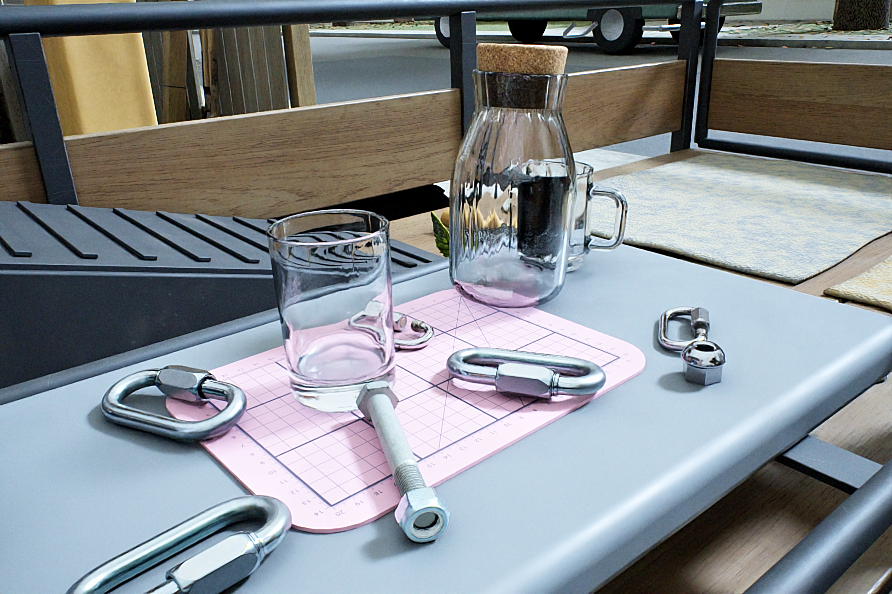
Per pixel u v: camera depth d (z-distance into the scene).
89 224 0.717
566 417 0.378
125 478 0.341
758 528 0.449
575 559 0.289
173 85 3.745
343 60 10.988
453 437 0.360
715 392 0.396
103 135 0.831
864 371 0.434
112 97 2.856
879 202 1.093
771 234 0.968
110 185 0.850
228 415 0.365
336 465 0.341
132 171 0.861
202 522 0.296
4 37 0.750
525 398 0.392
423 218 1.118
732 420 0.370
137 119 2.936
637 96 1.407
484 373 0.394
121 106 2.886
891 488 0.344
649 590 0.406
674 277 0.558
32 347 0.548
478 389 0.403
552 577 0.281
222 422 0.362
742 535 0.444
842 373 0.419
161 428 0.365
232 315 0.646
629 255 0.608
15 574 0.285
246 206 0.963
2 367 0.538
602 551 0.298
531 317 0.492
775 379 0.407
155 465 0.350
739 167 1.340
